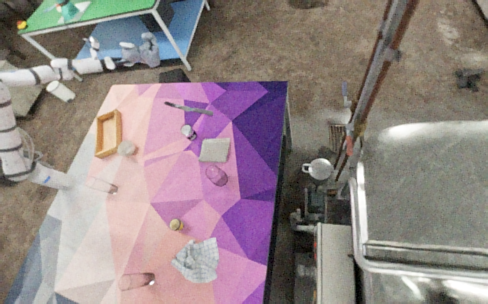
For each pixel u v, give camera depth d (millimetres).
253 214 987
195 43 3077
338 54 2452
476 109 1860
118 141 1308
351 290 712
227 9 3288
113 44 3118
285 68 2521
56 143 2784
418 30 2372
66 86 3303
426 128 753
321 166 977
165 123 1334
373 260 615
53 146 2771
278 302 1555
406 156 722
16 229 2318
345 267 745
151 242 1026
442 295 548
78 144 2688
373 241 643
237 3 3305
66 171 2533
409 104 2013
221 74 2692
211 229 996
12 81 891
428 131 746
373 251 624
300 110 2231
